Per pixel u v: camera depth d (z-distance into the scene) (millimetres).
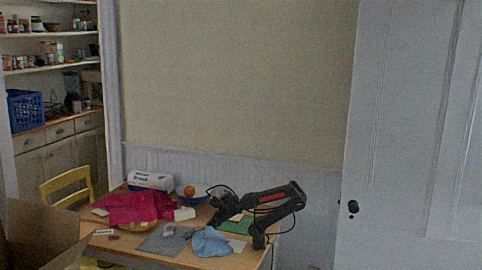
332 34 2183
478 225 2084
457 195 2053
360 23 1890
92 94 4427
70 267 1933
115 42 2562
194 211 2325
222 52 2390
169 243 2045
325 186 2403
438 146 1996
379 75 1939
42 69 3556
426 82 1933
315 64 2249
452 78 1900
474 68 1878
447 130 1967
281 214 1941
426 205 2088
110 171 2820
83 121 4013
